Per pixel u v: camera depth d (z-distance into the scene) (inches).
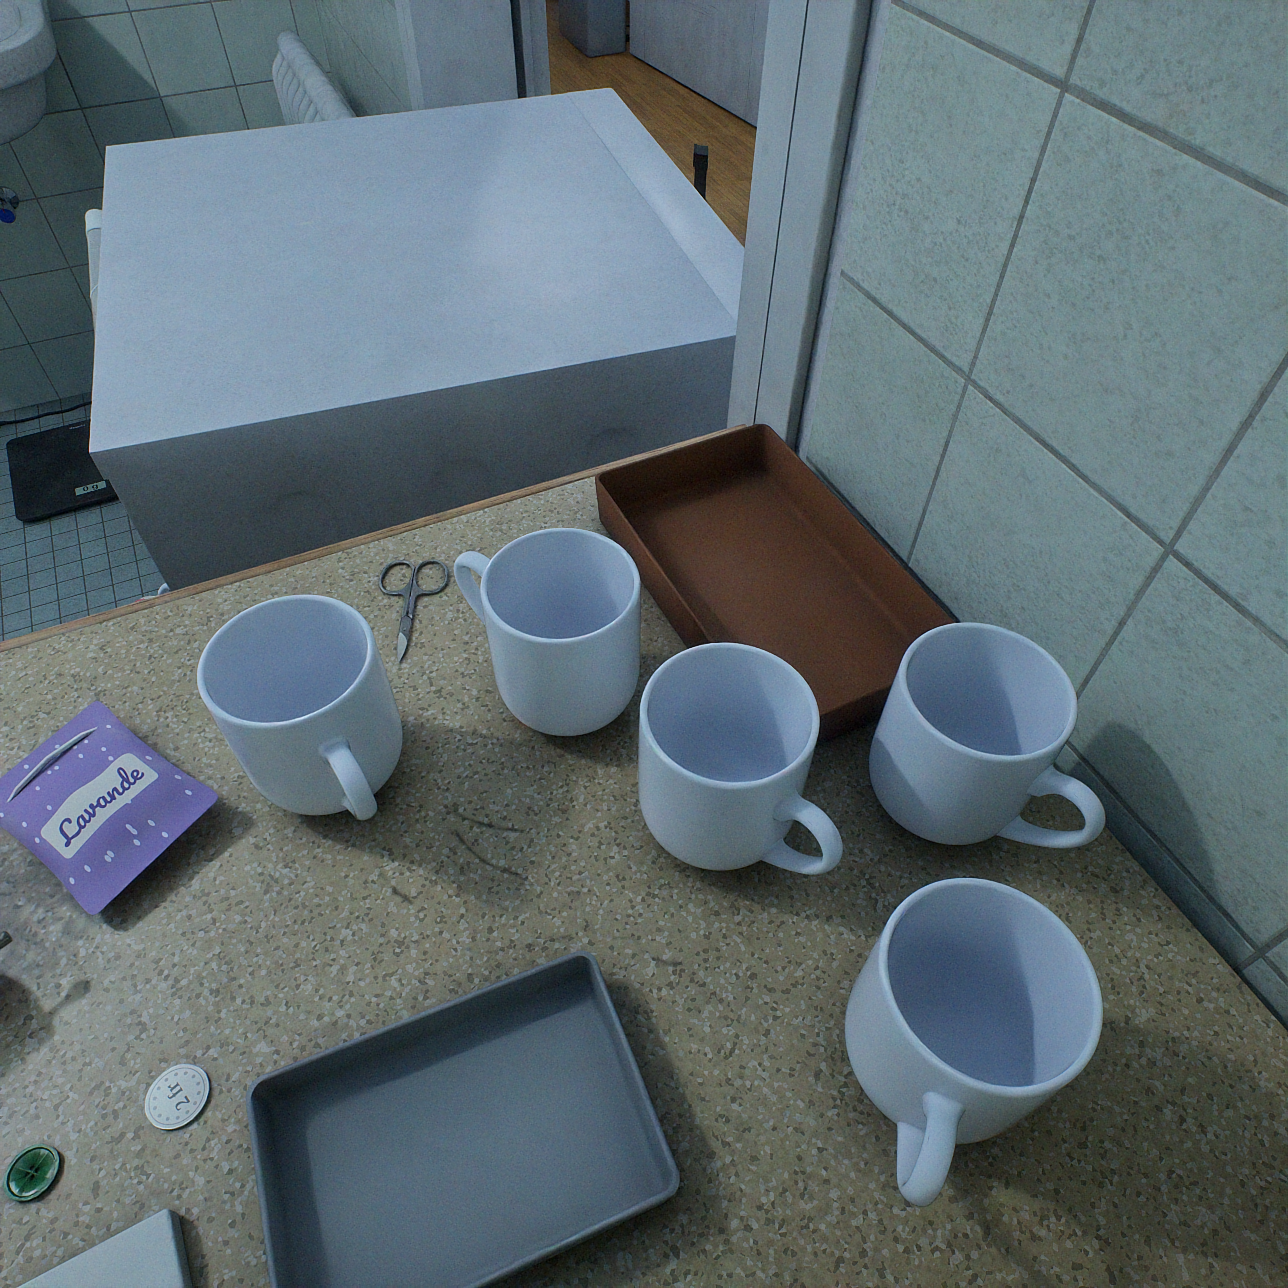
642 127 46.00
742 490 26.91
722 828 17.06
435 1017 16.61
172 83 74.34
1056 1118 16.43
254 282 35.99
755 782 16.06
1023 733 19.42
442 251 37.75
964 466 21.65
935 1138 13.14
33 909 18.63
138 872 18.52
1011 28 16.64
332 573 24.71
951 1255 15.10
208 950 18.15
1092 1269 15.00
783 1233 15.26
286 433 31.08
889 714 18.25
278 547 34.44
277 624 19.11
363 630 18.39
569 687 19.17
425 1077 16.61
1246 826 17.68
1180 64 14.14
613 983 17.85
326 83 63.92
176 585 34.19
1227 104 13.71
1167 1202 15.62
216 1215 15.31
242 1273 14.81
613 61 145.51
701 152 91.72
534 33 54.73
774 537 25.67
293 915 18.63
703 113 132.98
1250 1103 16.63
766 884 19.20
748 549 25.35
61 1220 15.23
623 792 20.55
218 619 23.62
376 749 18.79
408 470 33.81
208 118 77.08
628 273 36.86
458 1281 14.67
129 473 30.28
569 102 47.75
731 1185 15.69
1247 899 18.24
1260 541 15.51
